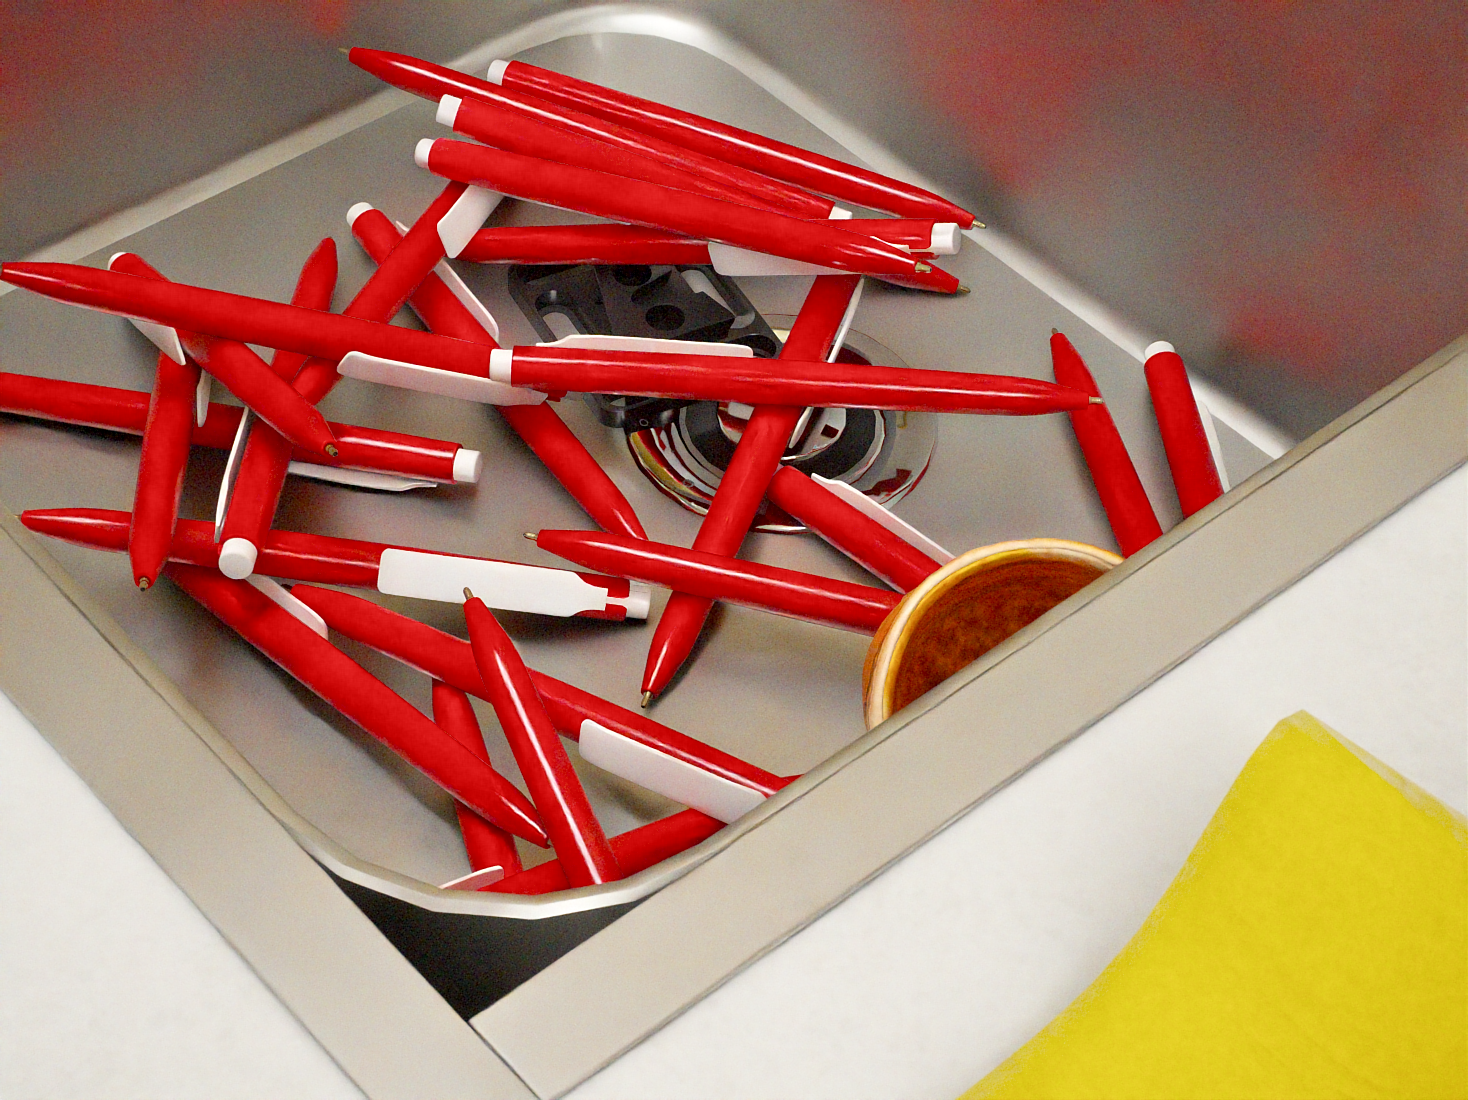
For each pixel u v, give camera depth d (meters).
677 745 0.570
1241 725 0.414
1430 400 0.463
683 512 0.644
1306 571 0.435
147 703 0.406
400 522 0.638
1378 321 0.627
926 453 0.658
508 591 0.608
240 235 0.705
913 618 0.536
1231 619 0.427
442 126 0.739
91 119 0.682
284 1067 0.367
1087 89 0.667
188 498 0.641
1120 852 0.397
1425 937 0.352
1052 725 0.411
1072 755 0.409
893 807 0.399
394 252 0.668
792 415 0.642
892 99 0.725
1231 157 0.640
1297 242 0.636
